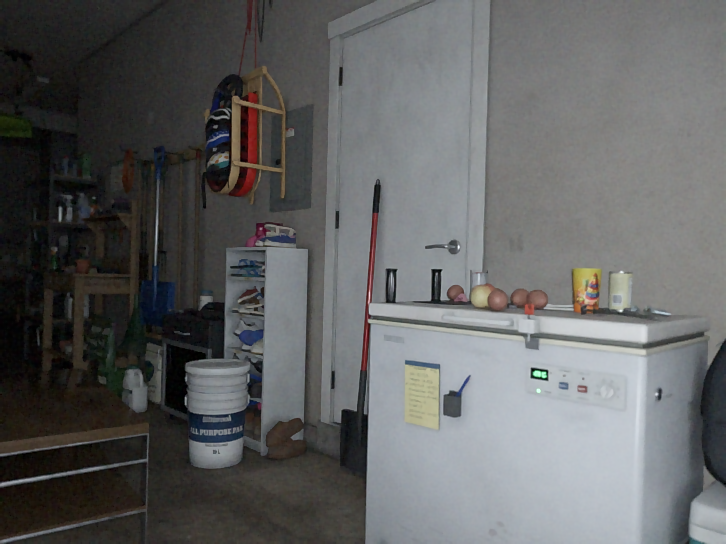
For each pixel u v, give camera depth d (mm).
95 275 4426
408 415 1758
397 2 2633
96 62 5528
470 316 1598
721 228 1699
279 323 2961
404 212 2614
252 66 3543
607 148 1946
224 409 2703
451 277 2417
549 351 1430
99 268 4681
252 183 3180
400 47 2644
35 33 5143
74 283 4342
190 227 4103
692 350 1517
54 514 1803
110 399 2201
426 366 1708
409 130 2598
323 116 3040
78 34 5140
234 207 3675
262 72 3152
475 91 2324
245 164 3086
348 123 2897
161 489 2437
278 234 3013
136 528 2068
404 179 2616
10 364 5334
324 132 3033
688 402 1502
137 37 4825
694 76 1756
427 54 2526
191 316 3443
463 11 2388
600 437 1335
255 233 3231
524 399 1478
